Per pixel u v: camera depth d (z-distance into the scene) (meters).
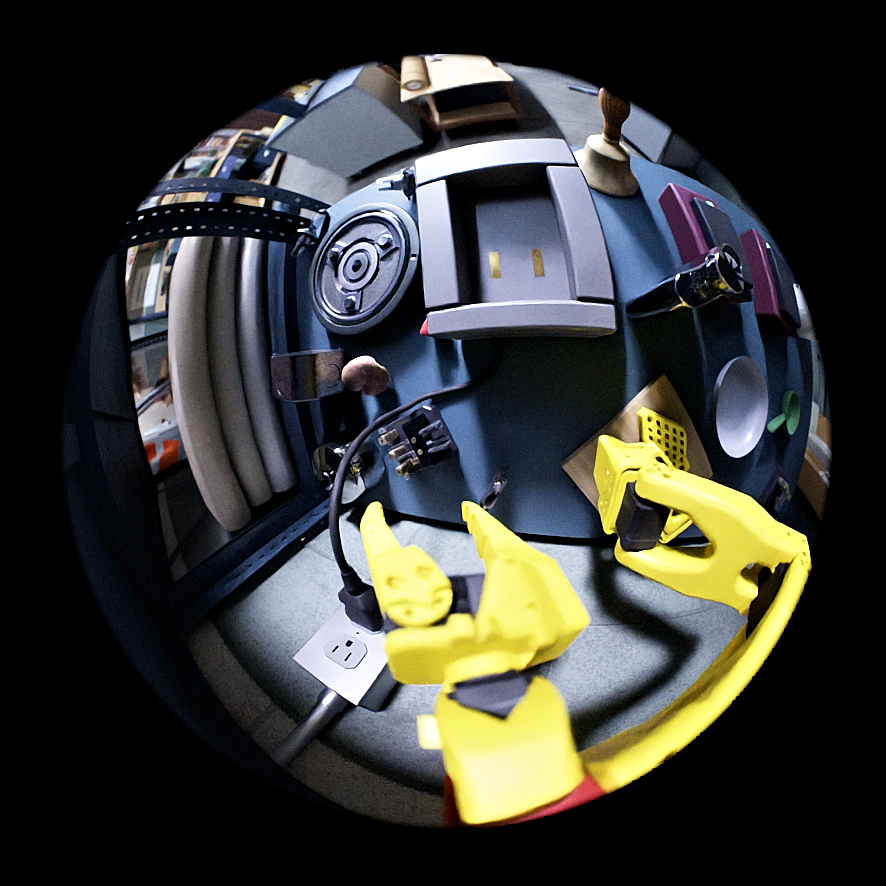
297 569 0.267
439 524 0.362
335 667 0.114
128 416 0.236
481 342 0.231
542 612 0.054
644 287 0.144
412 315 0.246
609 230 0.134
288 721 0.068
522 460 0.258
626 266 0.144
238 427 0.288
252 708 0.062
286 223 0.217
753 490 0.126
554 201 0.108
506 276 0.164
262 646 0.142
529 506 0.274
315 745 0.053
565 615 0.057
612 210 0.120
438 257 0.146
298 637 0.168
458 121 0.408
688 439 0.163
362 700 0.093
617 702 0.074
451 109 0.342
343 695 0.092
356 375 0.251
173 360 0.185
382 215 0.183
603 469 0.158
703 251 0.068
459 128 0.531
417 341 0.255
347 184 0.905
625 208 0.111
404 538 0.336
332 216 0.224
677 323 0.141
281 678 0.114
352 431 0.321
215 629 0.133
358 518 0.386
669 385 0.159
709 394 0.145
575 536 0.263
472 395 0.254
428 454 0.243
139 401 1.877
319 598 0.226
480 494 0.293
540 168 0.090
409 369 0.271
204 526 0.325
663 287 0.085
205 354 0.215
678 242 0.095
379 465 0.322
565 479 0.246
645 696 0.064
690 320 0.131
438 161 0.106
